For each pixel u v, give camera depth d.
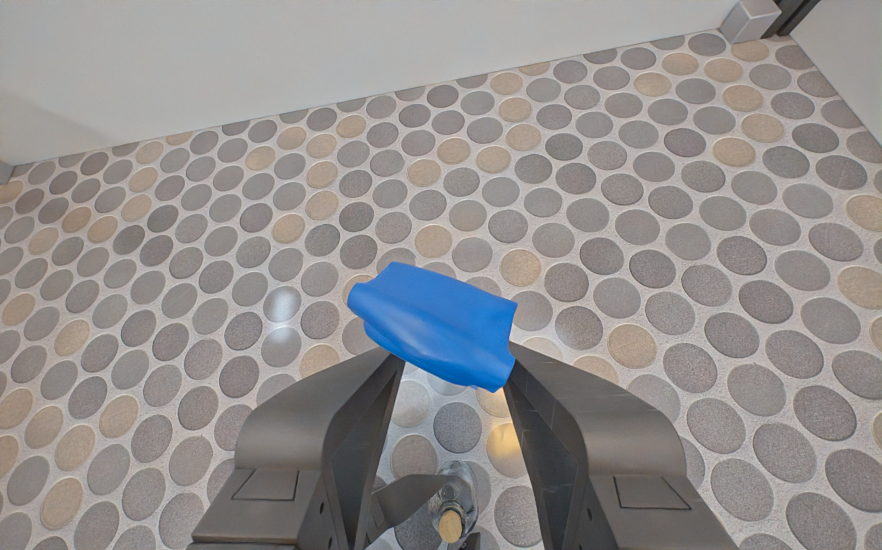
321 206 0.427
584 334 0.331
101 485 0.334
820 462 0.272
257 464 0.065
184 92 0.446
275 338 0.369
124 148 0.512
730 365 0.306
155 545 0.309
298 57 0.420
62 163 0.517
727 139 0.391
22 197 0.500
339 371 0.095
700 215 0.361
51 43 0.369
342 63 0.435
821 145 0.374
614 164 0.398
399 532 0.290
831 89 0.399
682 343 0.317
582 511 0.065
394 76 0.463
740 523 0.264
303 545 0.056
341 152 0.456
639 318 0.330
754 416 0.289
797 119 0.390
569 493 0.087
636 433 0.063
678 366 0.311
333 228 0.413
